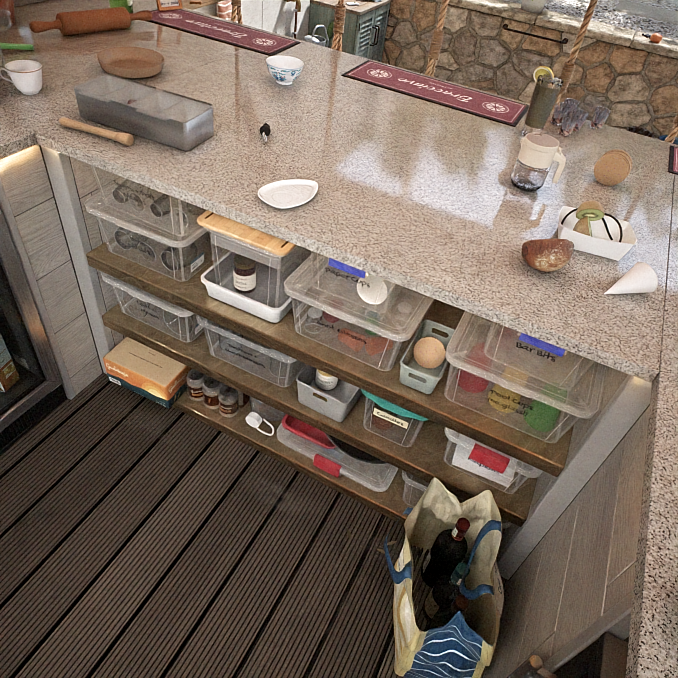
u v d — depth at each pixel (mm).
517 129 1705
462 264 1140
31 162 1408
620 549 886
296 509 1711
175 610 1463
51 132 1359
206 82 1704
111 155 1309
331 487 1770
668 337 1039
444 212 1286
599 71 3814
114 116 1384
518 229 1267
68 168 1446
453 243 1194
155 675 1351
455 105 1784
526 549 1490
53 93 1524
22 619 1408
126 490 1695
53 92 1529
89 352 1904
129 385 1887
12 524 1584
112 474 1729
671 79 3660
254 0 3302
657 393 931
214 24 2129
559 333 1012
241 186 1270
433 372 1418
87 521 1612
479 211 1308
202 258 1591
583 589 974
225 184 1269
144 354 1881
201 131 1383
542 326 1022
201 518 1656
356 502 1752
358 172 1384
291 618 1480
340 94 1755
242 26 2154
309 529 1670
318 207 1241
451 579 1370
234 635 1435
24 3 2053
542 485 1422
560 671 910
